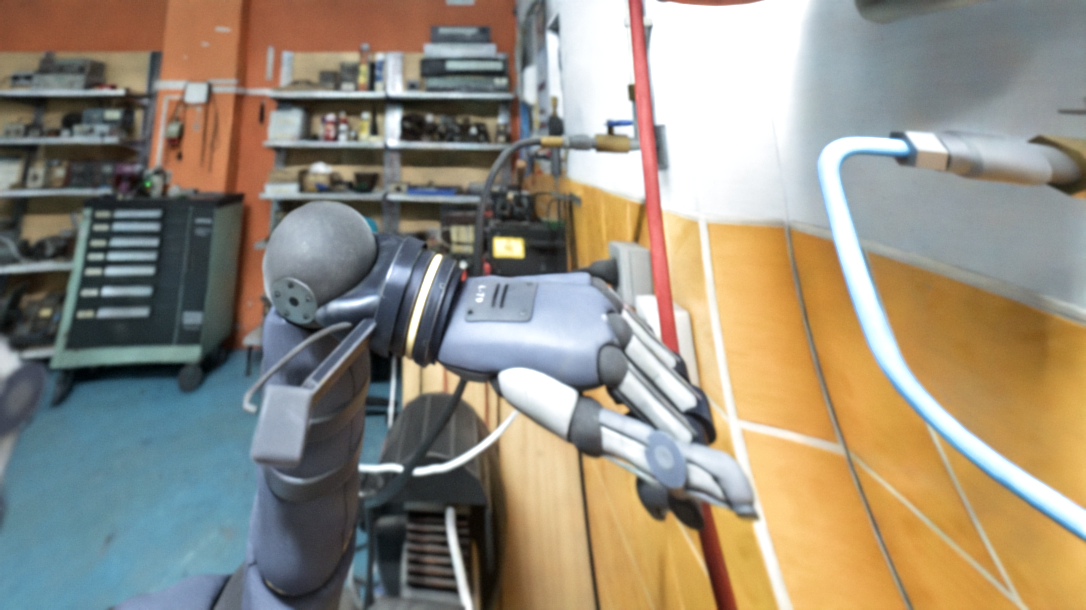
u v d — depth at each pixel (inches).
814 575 28.10
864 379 26.68
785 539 28.27
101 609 86.21
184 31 172.50
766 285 30.01
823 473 28.60
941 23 21.90
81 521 100.38
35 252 153.48
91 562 92.88
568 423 12.31
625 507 48.68
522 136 143.98
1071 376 19.97
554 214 104.45
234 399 131.56
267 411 11.53
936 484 24.85
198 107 166.43
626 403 12.37
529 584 63.54
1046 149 14.55
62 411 133.18
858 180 25.91
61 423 128.42
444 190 150.68
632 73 37.65
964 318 22.05
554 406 12.45
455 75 159.74
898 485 26.47
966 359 22.36
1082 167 14.29
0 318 146.77
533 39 134.35
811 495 28.48
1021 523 22.61
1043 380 20.57
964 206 21.70
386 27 177.43
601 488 56.34
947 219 22.30
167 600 19.44
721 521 31.57
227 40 171.01
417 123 161.20
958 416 23.21
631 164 43.55
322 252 14.55
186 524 95.70
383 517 50.10
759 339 29.57
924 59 22.54
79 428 125.40
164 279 139.12
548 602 63.28
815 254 28.48
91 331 137.97
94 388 141.79
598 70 53.46
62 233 161.88
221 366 149.59
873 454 27.23
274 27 179.87
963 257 22.03
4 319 147.77
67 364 136.93
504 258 70.59
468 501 45.39
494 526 51.31
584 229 58.98
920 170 23.00
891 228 24.50
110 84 168.75
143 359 135.82
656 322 32.26
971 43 20.99
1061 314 19.76
